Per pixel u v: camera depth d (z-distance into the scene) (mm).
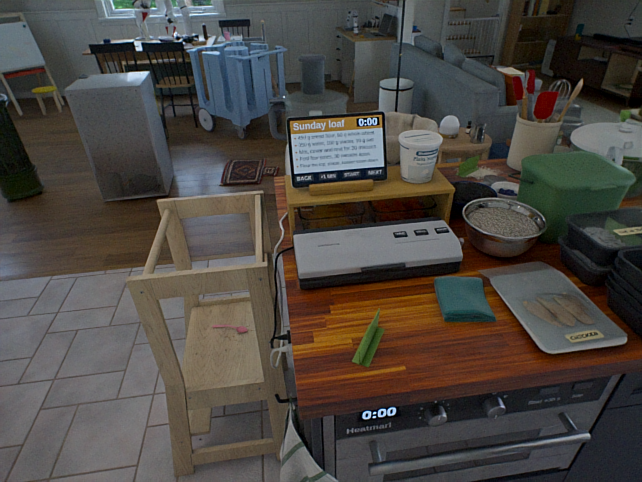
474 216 1038
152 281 1012
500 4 6233
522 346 777
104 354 1976
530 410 842
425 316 848
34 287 2405
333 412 705
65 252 2694
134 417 1696
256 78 4094
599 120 4544
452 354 765
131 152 3064
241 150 4093
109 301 2288
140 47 4798
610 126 1258
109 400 1768
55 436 1636
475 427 844
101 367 1912
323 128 1010
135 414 1707
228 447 1446
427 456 785
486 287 917
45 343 2043
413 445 848
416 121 1288
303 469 896
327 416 758
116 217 3054
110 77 3052
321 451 813
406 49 4262
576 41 5517
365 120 1018
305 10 5841
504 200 1065
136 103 2889
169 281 1019
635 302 773
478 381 715
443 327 821
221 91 4122
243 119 4142
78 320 2171
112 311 2221
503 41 6461
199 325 1508
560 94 5445
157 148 3135
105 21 5566
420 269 936
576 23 6077
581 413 872
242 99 4046
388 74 5214
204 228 2897
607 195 975
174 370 1193
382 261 907
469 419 828
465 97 3059
